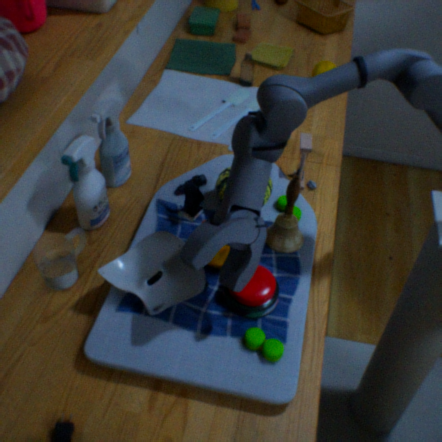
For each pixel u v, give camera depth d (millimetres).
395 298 2081
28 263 1043
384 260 2221
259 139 822
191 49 1685
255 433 820
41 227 1097
